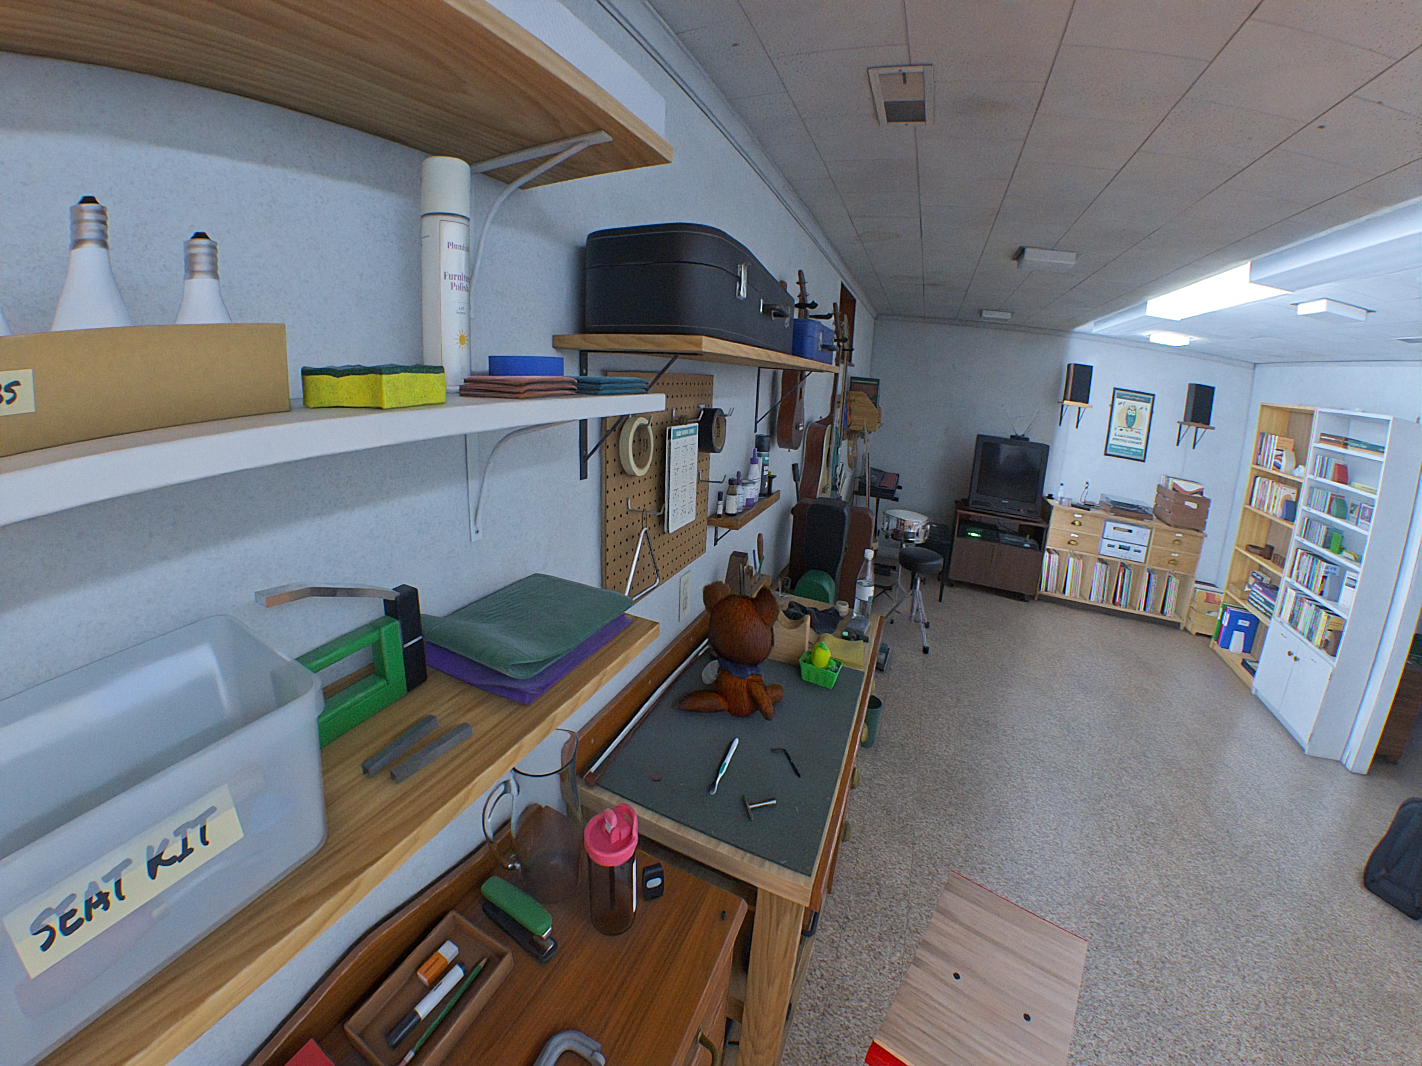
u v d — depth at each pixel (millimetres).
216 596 429
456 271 526
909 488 5387
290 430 269
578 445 961
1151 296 2500
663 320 777
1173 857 1846
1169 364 4057
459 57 377
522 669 577
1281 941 1353
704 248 752
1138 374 4206
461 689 576
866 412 3870
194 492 400
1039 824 2121
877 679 3289
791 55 1030
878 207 1987
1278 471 3039
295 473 495
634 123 538
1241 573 3506
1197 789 2211
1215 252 1583
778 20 911
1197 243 1561
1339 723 2190
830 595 2095
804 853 899
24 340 176
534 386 495
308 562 520
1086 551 4353
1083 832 2051
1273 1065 990
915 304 4296
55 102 229
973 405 4952
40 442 191
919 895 1825
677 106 1108
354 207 506
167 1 222
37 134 224
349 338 531
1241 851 1795
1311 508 2583
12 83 195
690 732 1210
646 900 789
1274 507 3033
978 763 2531
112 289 233
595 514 1043
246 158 389
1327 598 2365
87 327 217
